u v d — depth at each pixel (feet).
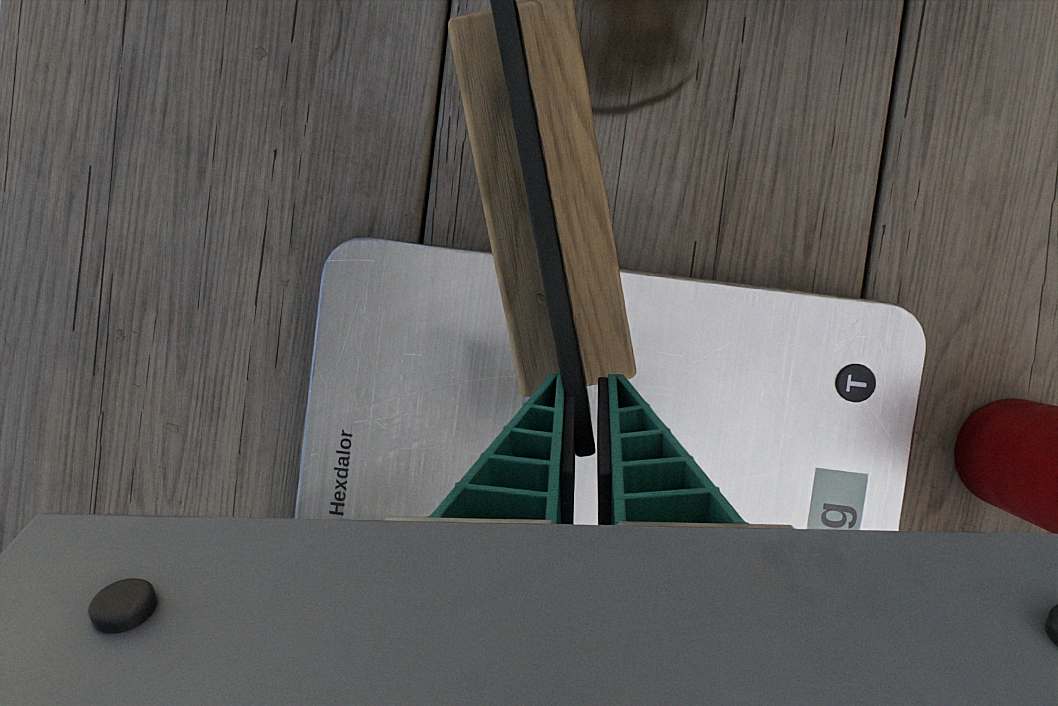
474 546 0.292
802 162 1.325
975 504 1.351
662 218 1.332
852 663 0.243
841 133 1.321
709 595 0.268
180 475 1.362
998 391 1.341
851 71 1.316
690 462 0.436
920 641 0.249
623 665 0.244
